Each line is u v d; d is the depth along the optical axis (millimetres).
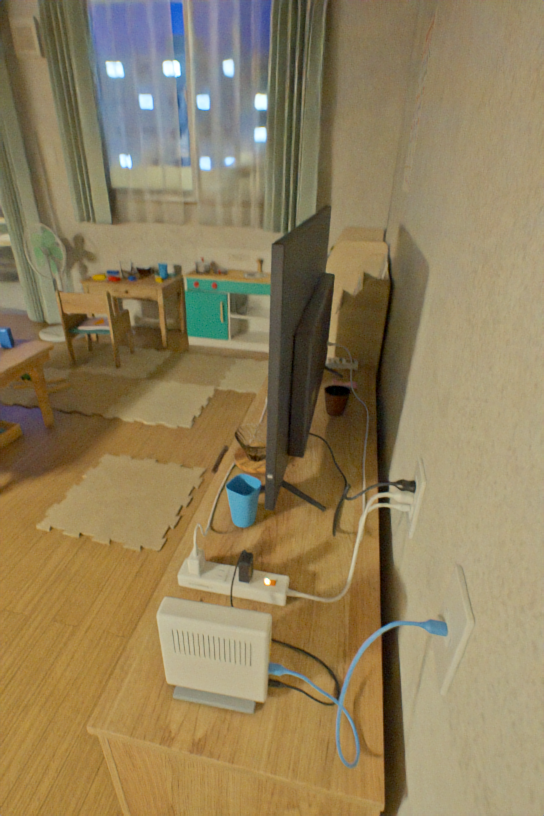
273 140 2531
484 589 379
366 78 2404
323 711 618
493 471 392
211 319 2942
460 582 429
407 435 907
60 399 2291
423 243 1016
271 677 657
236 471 1104
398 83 2386
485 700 348
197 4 2349
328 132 2559
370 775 553
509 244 423
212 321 2947
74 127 2682
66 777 884
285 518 959
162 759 606
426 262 935
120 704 619
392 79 2384
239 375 2614
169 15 2432
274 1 2203
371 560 861
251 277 2813
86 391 2379
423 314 890
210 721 603
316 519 959
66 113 2664
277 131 2467
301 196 2579
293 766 560
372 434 1277
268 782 574
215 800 635
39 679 1051
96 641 1139
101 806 845
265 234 2900
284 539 904
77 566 1350
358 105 2469
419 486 681
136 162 2812
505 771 300
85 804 848
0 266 4558
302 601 775
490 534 381
